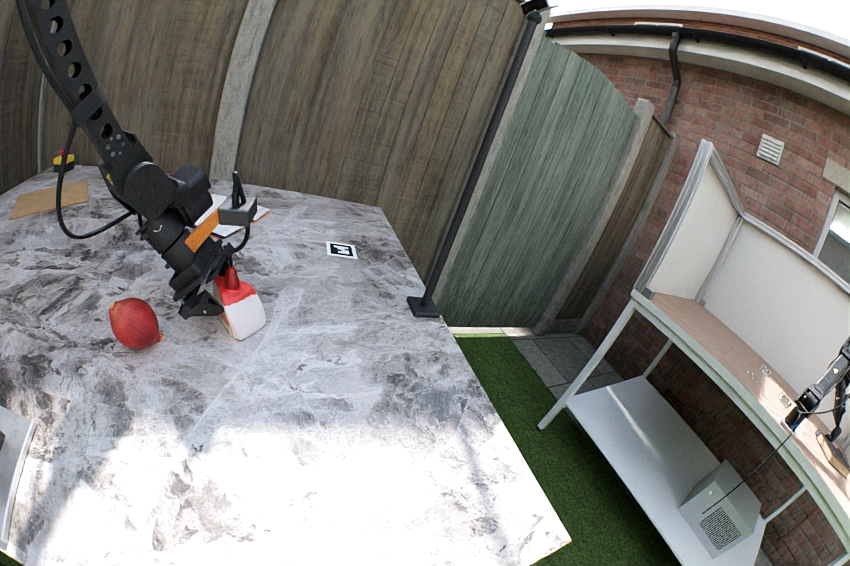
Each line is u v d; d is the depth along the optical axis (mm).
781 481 736
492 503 320
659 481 942
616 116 1501
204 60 749
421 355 542
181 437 250
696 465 1051
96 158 708
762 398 568
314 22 830
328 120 1054
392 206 1341
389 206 1335
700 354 770
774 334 992
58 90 101
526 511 316
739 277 1248
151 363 304
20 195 351
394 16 909
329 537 230
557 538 283
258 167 1042
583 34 2328
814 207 840
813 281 787
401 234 1430
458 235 1503
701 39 1257
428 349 563
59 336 232
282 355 427
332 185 1195
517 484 354
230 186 923
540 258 1872
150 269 447
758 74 1009
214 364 358
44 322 225
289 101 961
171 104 775
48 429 138
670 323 897
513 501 328
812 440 398
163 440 234
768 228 1054
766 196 1167
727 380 659
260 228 742
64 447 141
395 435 378
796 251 882
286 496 253
